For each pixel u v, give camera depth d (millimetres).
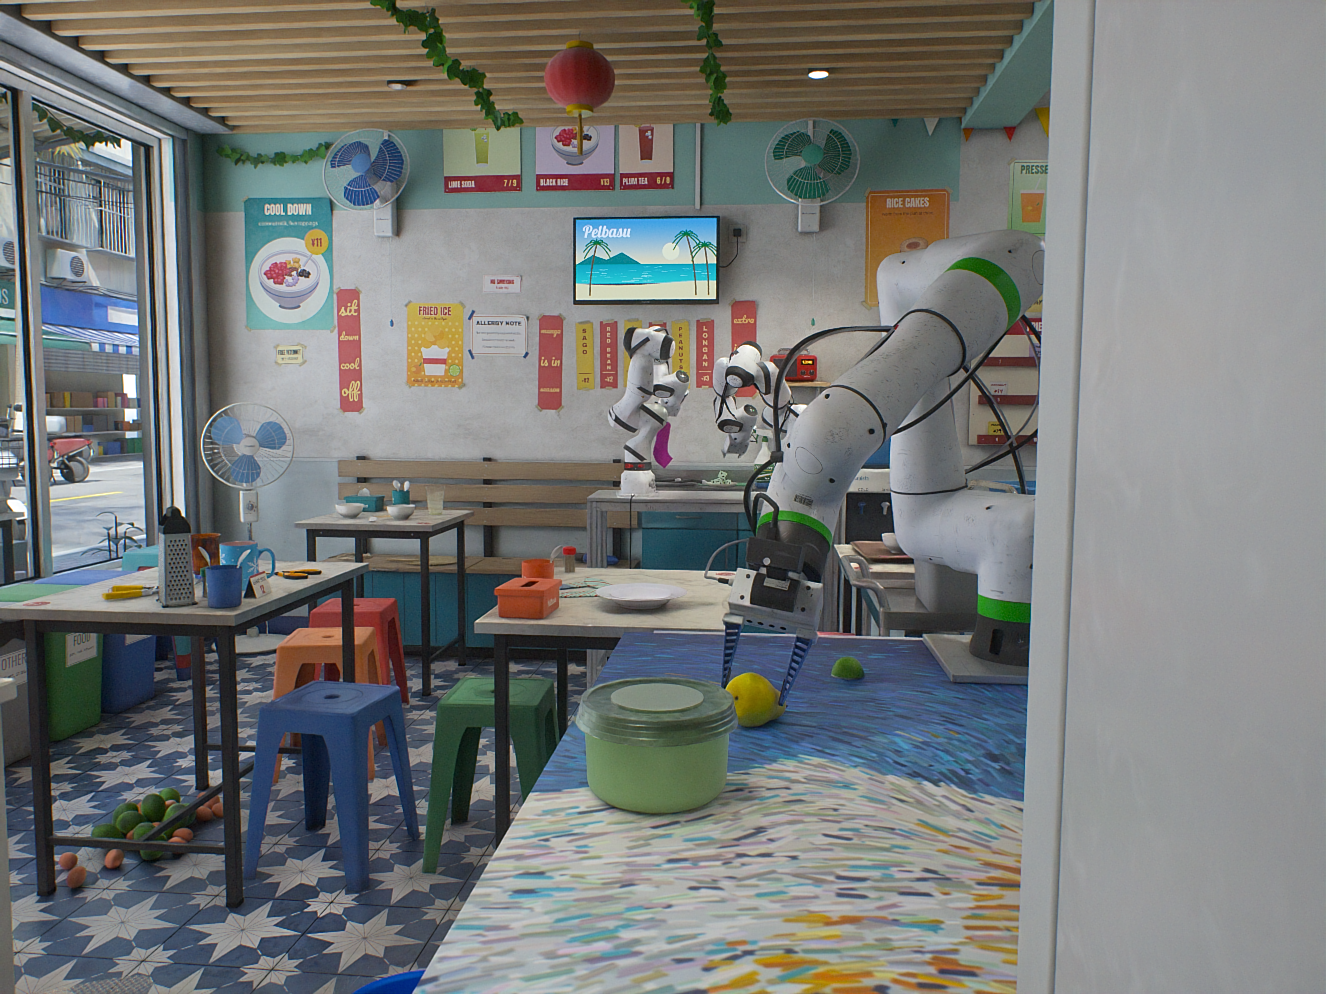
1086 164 335
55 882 2529
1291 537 195
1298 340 193
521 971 705
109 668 3958
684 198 4980
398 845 2808
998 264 1401
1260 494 207
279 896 2512
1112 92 301
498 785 2354
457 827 2931
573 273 4988
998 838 929
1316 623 185
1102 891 299
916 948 739
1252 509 210
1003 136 4797
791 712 1311
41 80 4078
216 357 5307
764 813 983
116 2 3536
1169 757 251
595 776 997
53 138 5431
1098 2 315
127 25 3693
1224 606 223
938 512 1627
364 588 4915
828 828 949
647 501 4112
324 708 2594
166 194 4981
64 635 3641
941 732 1234
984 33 3683
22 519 8172
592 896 814
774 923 773
